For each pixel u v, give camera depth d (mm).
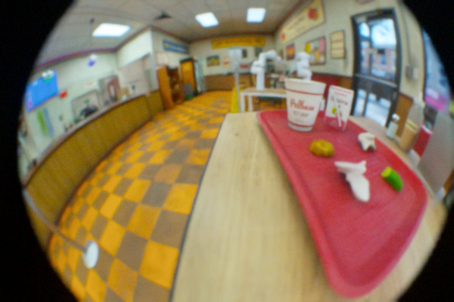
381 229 56
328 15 1018
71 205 551
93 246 335
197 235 100
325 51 1647
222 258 81
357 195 97
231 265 75
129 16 1093
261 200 132
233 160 196
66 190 561
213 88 6658
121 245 499
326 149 171
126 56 2570
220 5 2076
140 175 1220
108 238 498
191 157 1476
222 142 245
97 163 1380
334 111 250
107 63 2183
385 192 90
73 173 784
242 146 228
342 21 818
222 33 4785
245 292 53
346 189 119
